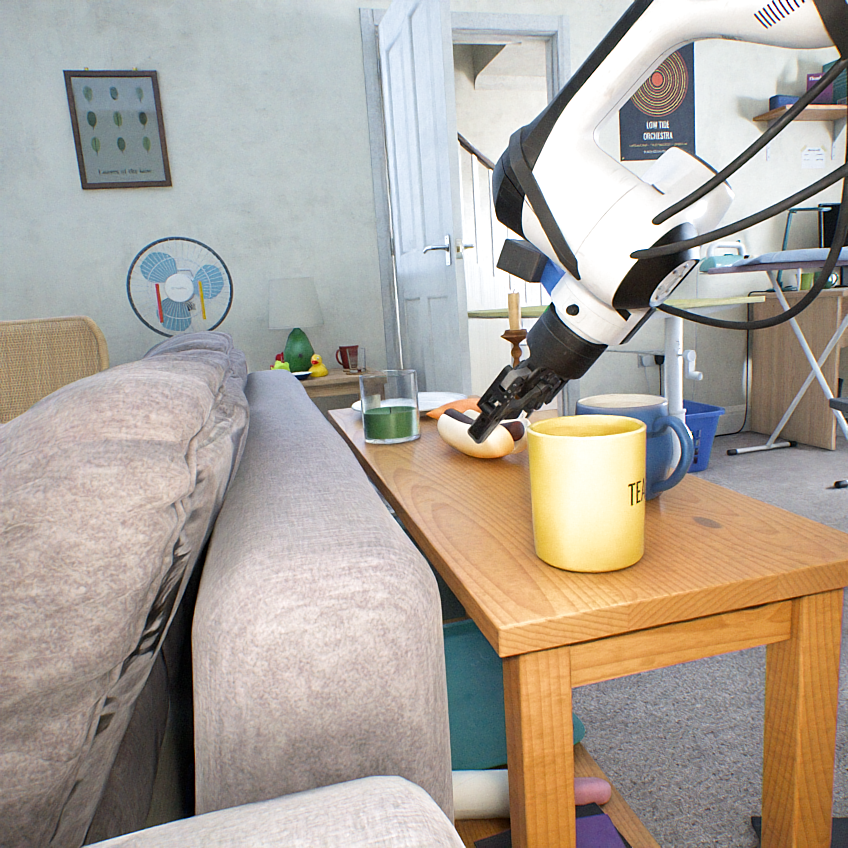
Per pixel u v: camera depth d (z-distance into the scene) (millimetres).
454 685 1112
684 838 1025
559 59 3121
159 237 2828
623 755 1217
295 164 2916
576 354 683
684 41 503
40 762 353
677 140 3340
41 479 333
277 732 344
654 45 495
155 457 349
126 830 617
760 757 1187
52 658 343
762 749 1206
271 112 2859
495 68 5017
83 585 339
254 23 2787
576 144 547
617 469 442
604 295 564
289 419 787
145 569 351
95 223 2760
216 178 2846
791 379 3354
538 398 778
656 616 421
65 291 2772
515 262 700
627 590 431
